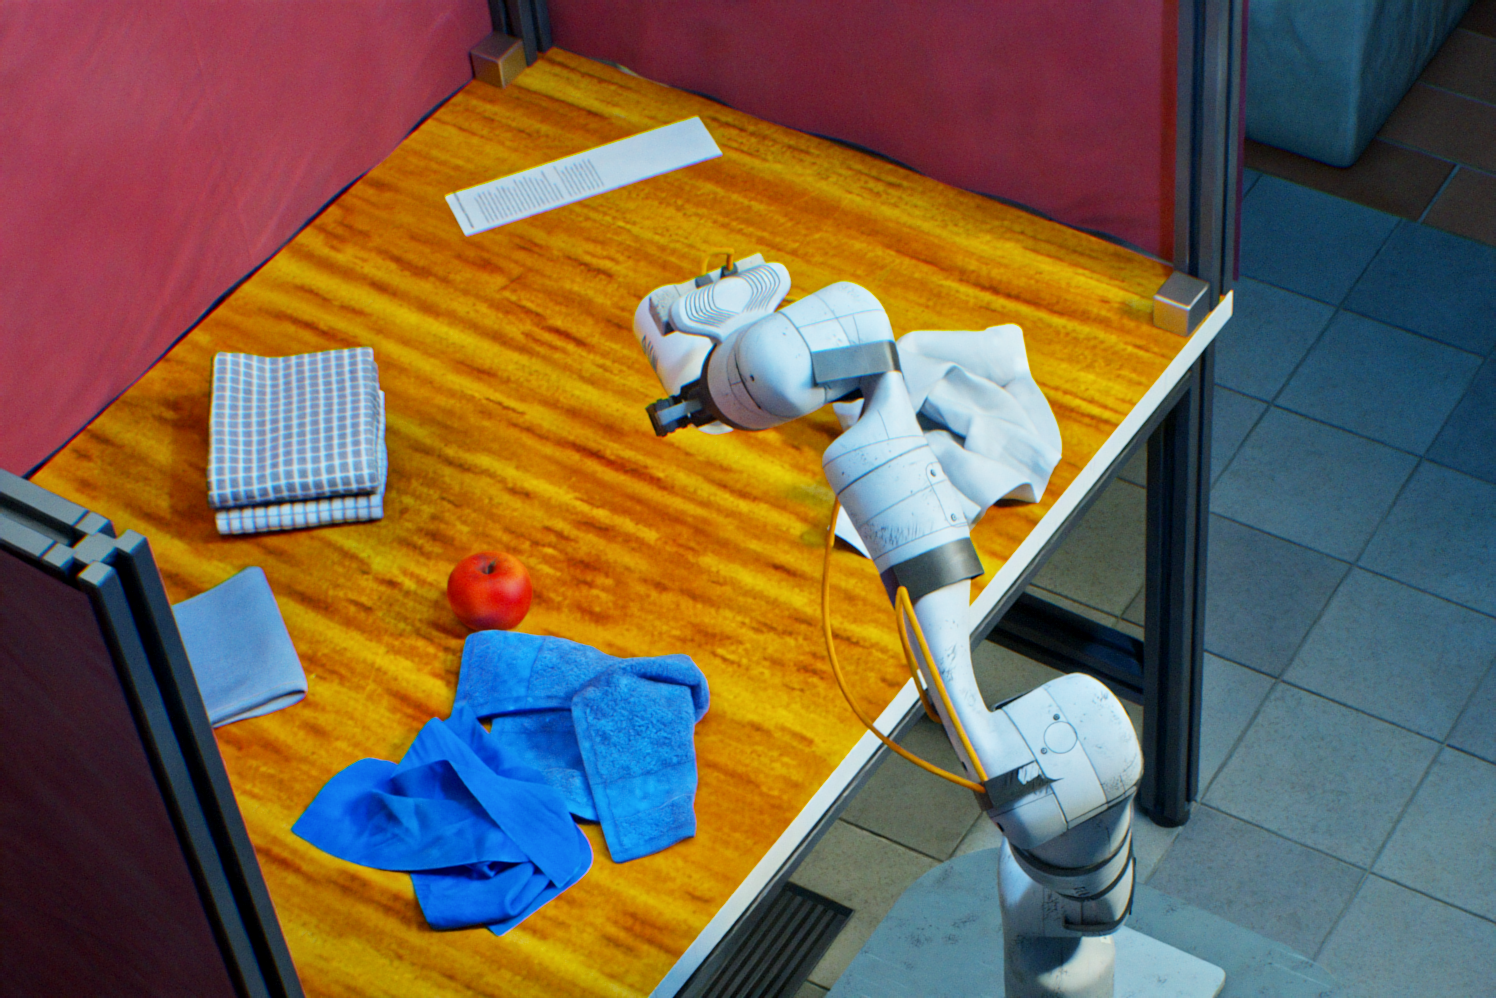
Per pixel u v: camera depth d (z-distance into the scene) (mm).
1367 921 3082
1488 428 3527
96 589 1447
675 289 2149
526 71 2890
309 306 2687
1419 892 3105
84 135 2448
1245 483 3490
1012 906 2353
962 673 1950
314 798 2318
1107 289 2636
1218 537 3437
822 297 1955
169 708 1552
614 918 2227
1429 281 3697
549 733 2317
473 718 2341
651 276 2682
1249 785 3204
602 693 2296
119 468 2568
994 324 2615
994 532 2455
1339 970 3045
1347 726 3248
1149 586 2901
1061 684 1955
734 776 2307
